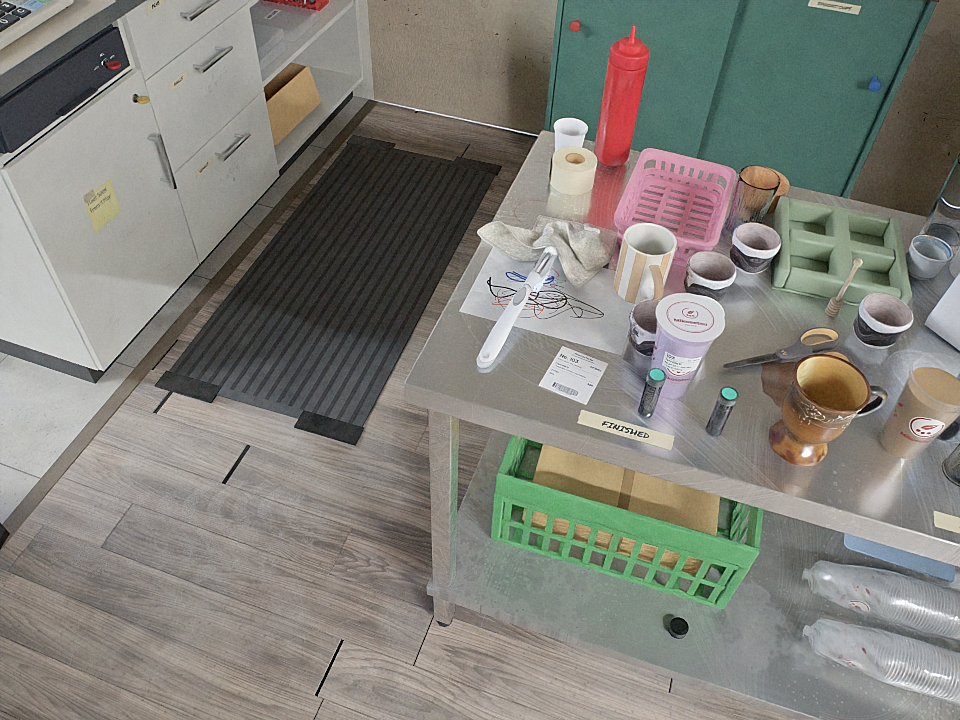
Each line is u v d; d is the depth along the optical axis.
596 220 1.335
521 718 1.596
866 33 2.151
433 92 3.092
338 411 2.110
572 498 1.448
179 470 1.970
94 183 1.839
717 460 1.006
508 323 1.119
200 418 2.083
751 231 1.253
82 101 1.701
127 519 1.870
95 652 1.650
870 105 2.287
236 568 1.796
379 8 2.908
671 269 1.256
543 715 1.601
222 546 1.832
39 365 2.185
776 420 1.054
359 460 2.012
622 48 1.285
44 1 1.637
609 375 1.098
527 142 3.039
